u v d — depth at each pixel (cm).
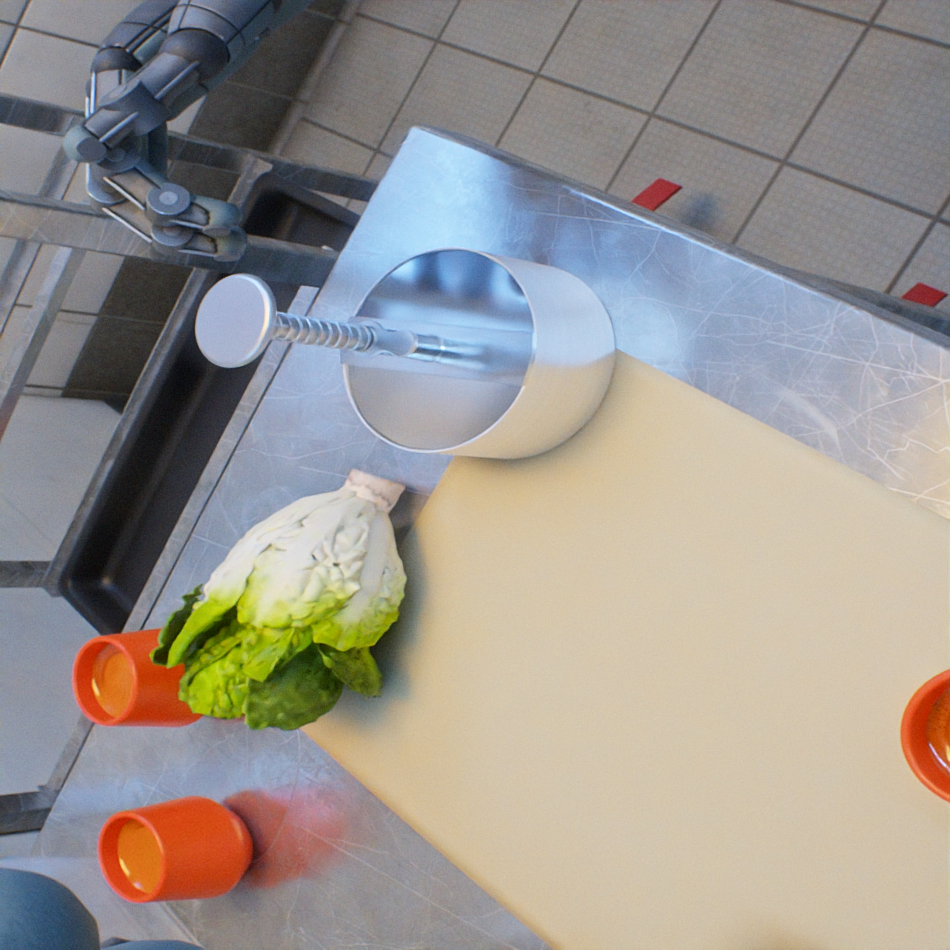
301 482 76.0
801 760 55.7
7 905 10.9
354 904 71.4
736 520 58.5
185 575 82.0
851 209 151.3
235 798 77.9
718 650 58.6
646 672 60.9
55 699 136.1
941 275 144.1
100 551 137.8
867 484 54.8
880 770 53.5
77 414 215.6
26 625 148.0
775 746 56.5
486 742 66.4
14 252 115.4
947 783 46.0
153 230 60.3
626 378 62.6
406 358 64.0
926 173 145.8
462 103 190.0
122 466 133.3
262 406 78.5
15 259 115.8
